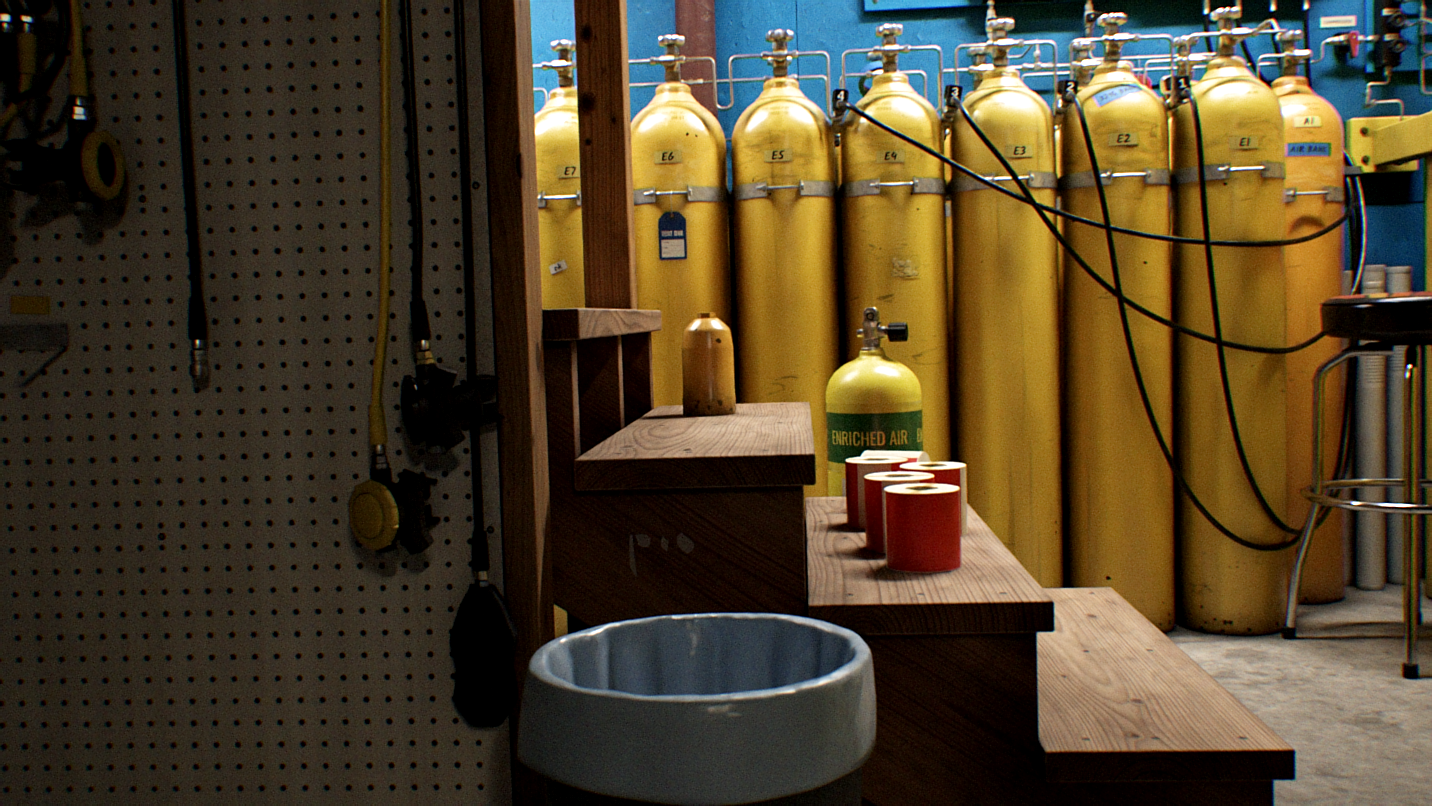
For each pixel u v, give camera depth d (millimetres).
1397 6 3286
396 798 1502
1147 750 1542
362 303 1470
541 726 1053
